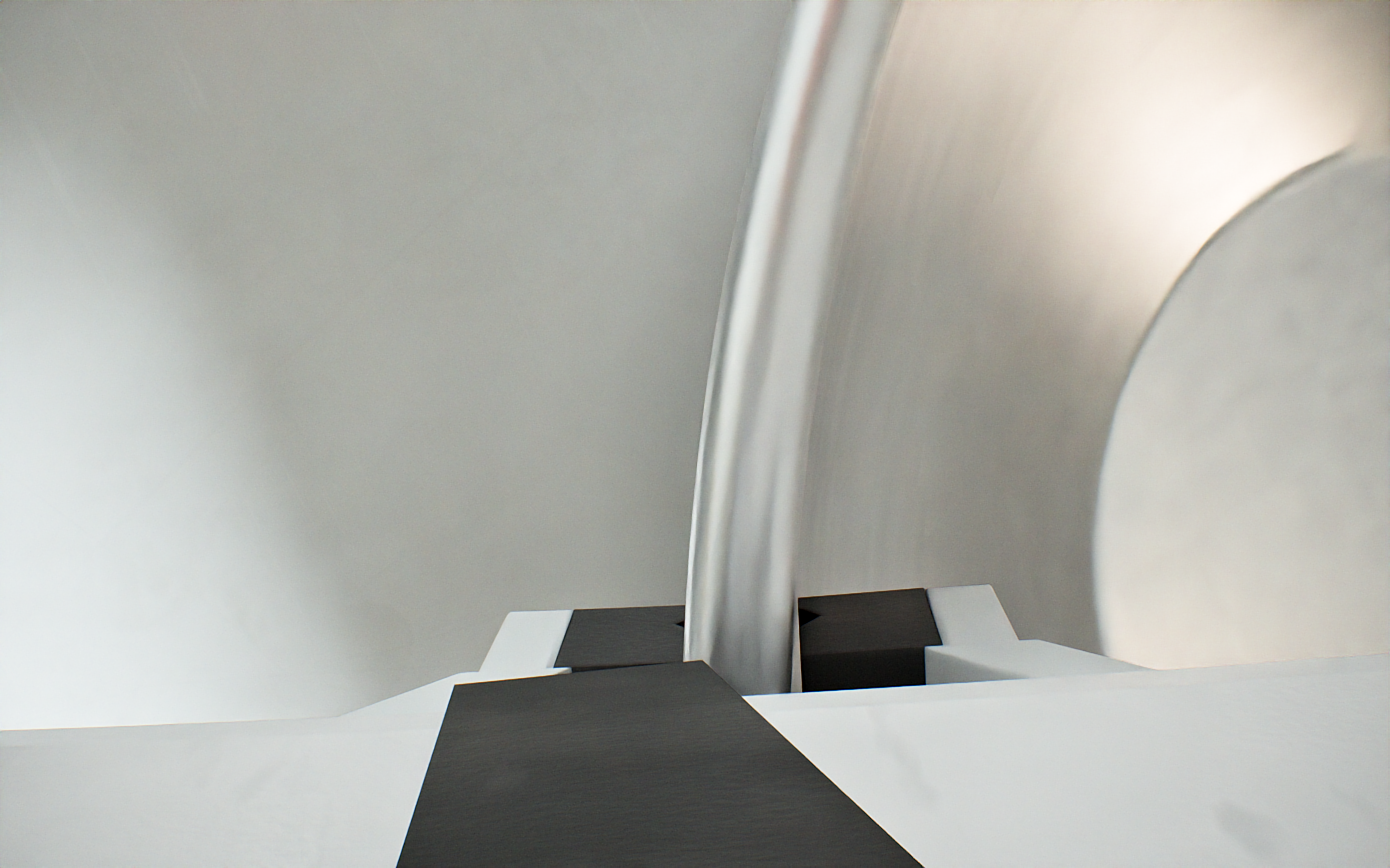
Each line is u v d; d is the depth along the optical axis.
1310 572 0.256
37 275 0.217
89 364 0.219
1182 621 0.251
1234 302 0.253
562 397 0.232
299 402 0.224
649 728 0.063
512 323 0.230
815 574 0.154
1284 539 0.255
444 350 0.228
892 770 0.069
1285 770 0.065
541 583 0.231
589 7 0.232
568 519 0.232
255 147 0.223
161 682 0.221
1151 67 0.219
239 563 0.223
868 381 0.171
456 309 0.229
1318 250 0.256
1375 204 0.258
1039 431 0.232
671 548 0.235
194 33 0.221
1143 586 0.250
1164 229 0.242
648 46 0.234
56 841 0.067
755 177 0.104
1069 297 0.229
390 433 0.227
